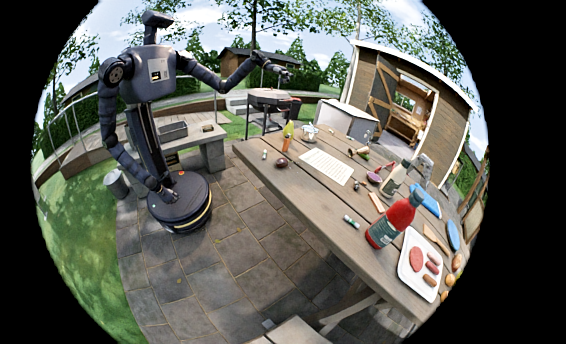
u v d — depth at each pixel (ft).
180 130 3.768
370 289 0.799
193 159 5.572
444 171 4.267
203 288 2.061
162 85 1.588
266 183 1.518
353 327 1.077
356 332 0.904
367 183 1.518
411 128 11.256
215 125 4.797
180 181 3.384
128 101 1.374
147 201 2.696
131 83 1.128
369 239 0.867
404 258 0.626
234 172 5.168
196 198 3.029
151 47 1.113
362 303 0.708
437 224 0.787
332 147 2.198
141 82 1.243
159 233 2.881
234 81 2.400
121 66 0.801
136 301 1.182
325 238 0.993
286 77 1.876
